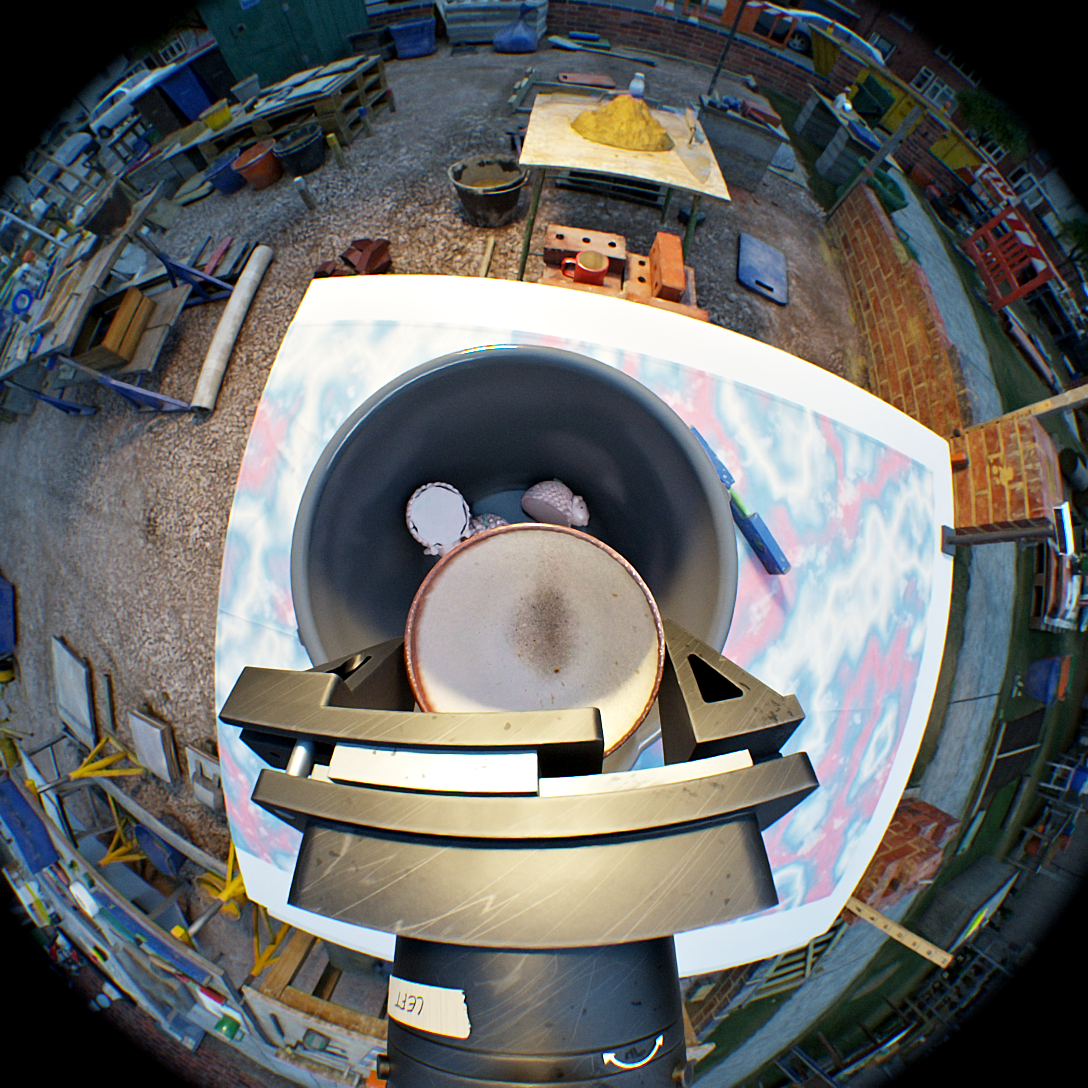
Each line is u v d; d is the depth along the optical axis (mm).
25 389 707
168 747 1074
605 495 438
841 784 497
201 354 1277
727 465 526
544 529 114
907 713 509
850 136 997
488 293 536
